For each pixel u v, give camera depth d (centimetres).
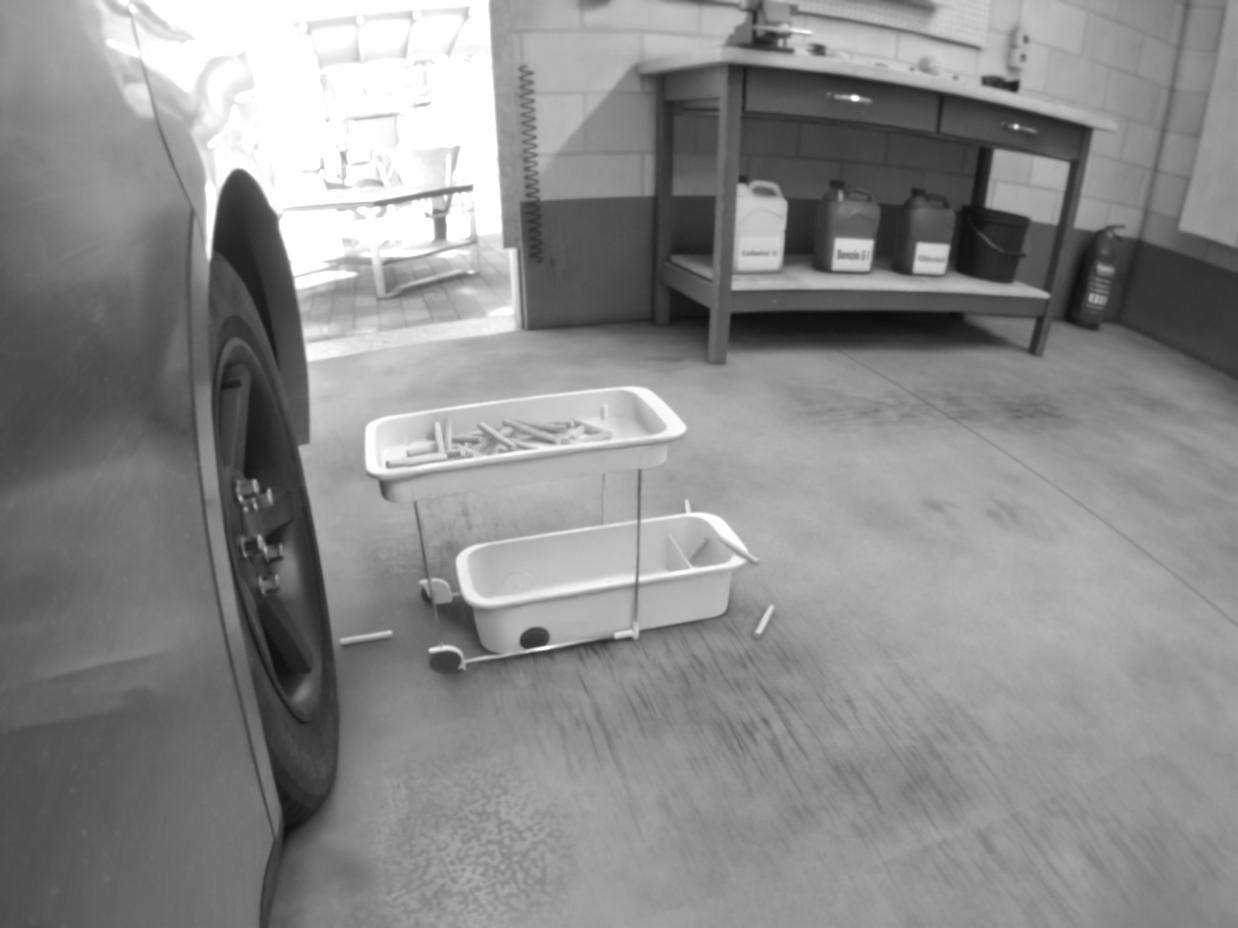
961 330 247.6
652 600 104.3
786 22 133.3
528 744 91.4
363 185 527.1
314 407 188.1
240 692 39.4
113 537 25.2
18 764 16.3
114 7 26.0
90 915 18.6
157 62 33.2
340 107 1112.3
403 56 1059.3
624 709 95.7
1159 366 234.5
